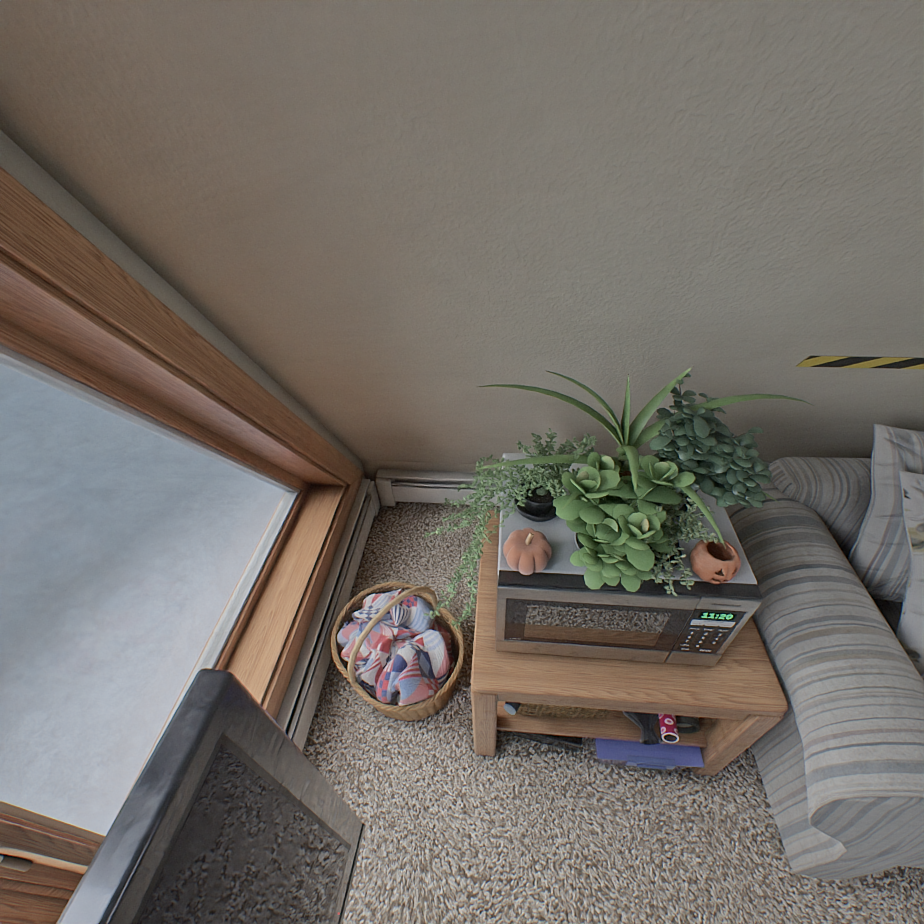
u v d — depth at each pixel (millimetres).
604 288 817
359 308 920
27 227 601
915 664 1080
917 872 1200
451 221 686
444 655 1452
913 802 803
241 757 488
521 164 587
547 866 1231
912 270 730
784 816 1212
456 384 1244
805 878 1198
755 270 750
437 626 1630
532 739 1441
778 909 1158
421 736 1472
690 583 868
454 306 895
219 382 1014
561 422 1479
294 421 1380
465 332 985
